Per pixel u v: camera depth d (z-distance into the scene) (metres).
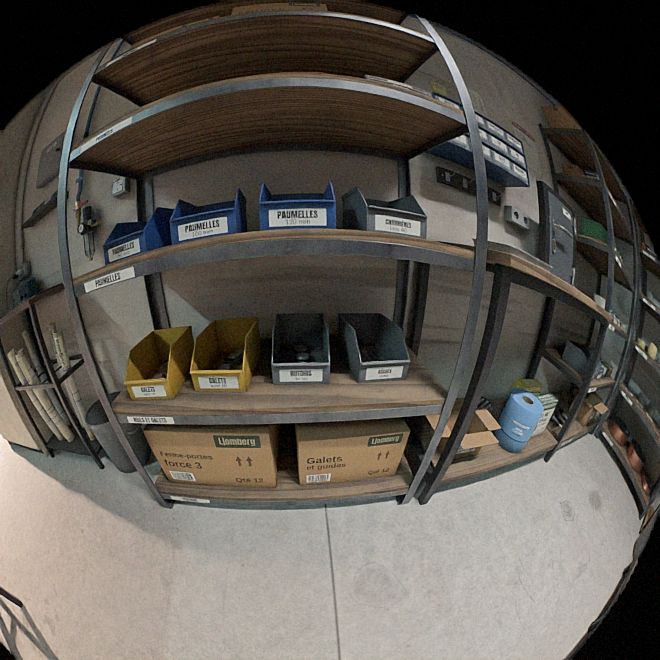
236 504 0.815
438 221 0.700
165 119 0.268
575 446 0.829
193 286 0.845
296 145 0.566
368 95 0.236
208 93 0.202
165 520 0.804
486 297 0.848
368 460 0.781
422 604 0.496
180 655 0.359
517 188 0.519
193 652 0.381
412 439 0.966
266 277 0.842
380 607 0.522
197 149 0.506
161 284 0.824
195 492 0.802
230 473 0.787
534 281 0.372
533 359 0.971
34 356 0.853
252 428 0.708
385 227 0.439
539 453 0.773
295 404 0.596
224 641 0.436
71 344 0.928
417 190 0.642
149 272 0.409
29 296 0.656
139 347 0.673
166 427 0.712
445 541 0.675
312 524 0.817
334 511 0.858
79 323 0.445
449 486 0.881
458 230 0.707
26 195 0.394
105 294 0.822
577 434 0.786
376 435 0.722
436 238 0.739
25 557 0.404
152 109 0.198
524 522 0.614
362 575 0.630
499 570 0.494
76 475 0.919
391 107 0.266
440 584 0.539
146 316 0.894
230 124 0.382
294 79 0.195
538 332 0.914
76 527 0.672
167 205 0.665
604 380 0.600
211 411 0.593
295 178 0.647
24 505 0.641
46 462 0.945
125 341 0.946
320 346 0.860
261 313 0.914
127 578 0.558
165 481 0.834
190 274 0.820
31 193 0.407
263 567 0.675
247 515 0.853
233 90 0.205
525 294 0.811
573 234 0.414
